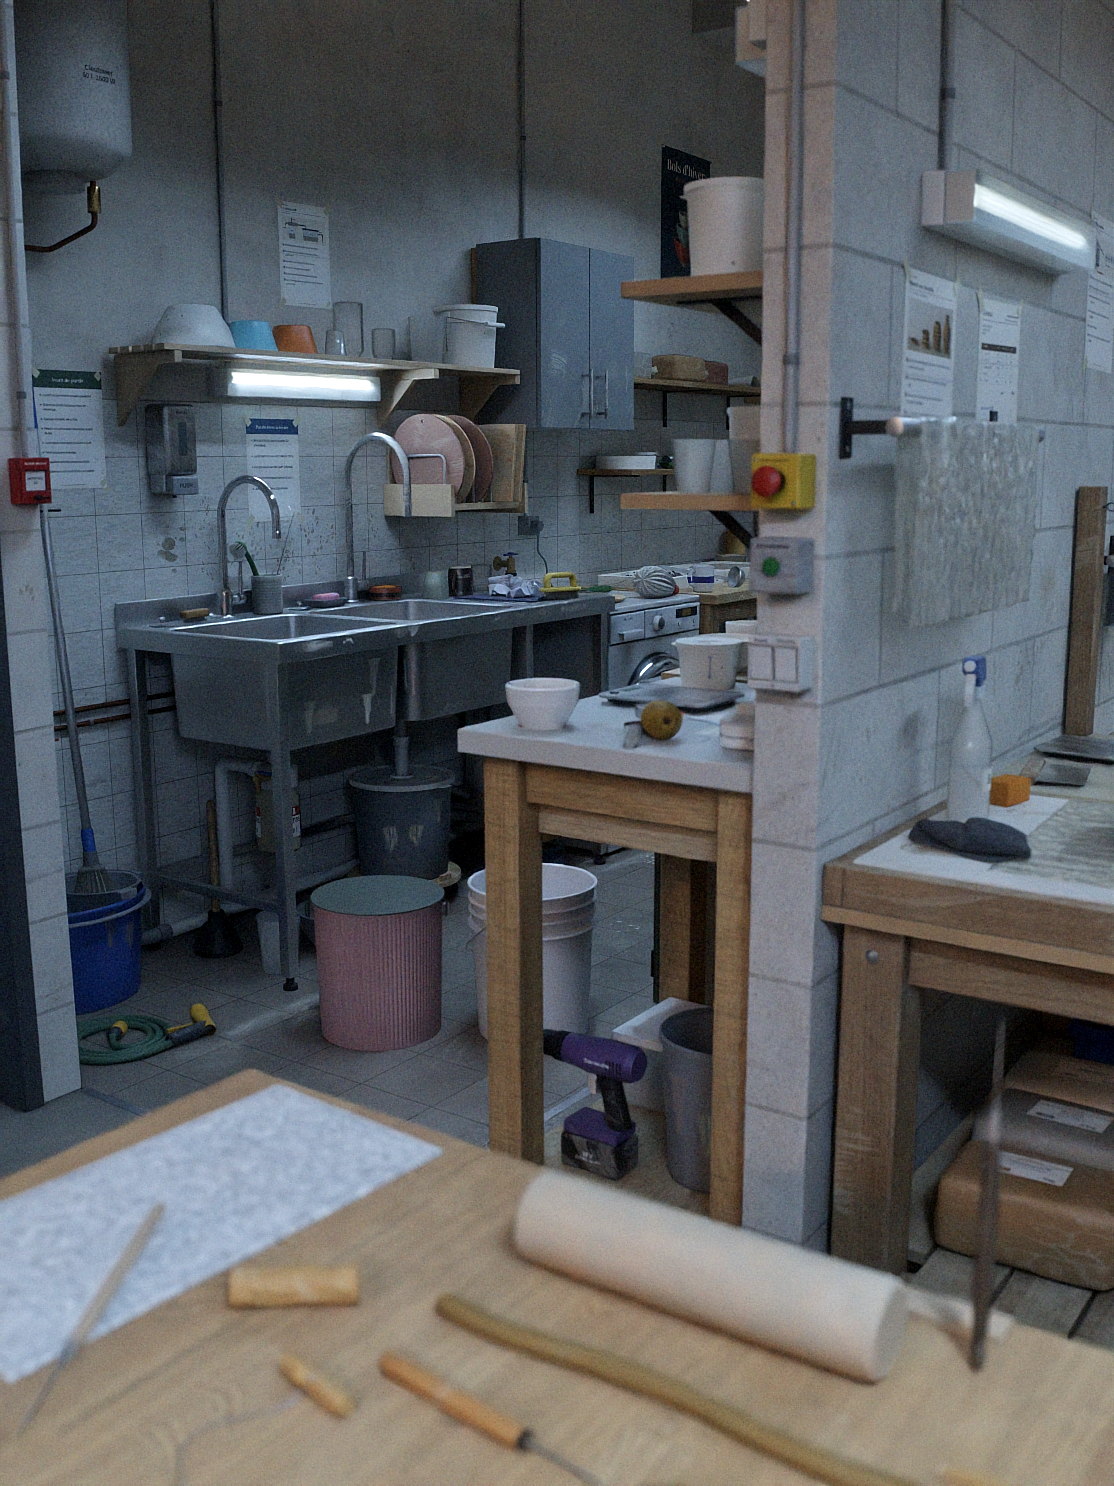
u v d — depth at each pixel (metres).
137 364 3.674
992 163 2.269
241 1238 0.976
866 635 2.040
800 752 1.964
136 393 3.697
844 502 1.932
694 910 2.863
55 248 3.500
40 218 3.505
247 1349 0.858
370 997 3.267
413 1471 0.751
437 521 4.865
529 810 2.361
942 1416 0.792
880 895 1.952
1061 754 2.664
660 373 5.619
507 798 2.342
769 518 1.936
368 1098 3.048
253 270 4.087
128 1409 0.800
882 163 1.925
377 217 4.475
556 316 4.803
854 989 2.031
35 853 2.934
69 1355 0.837
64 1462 0.755
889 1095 2.024
